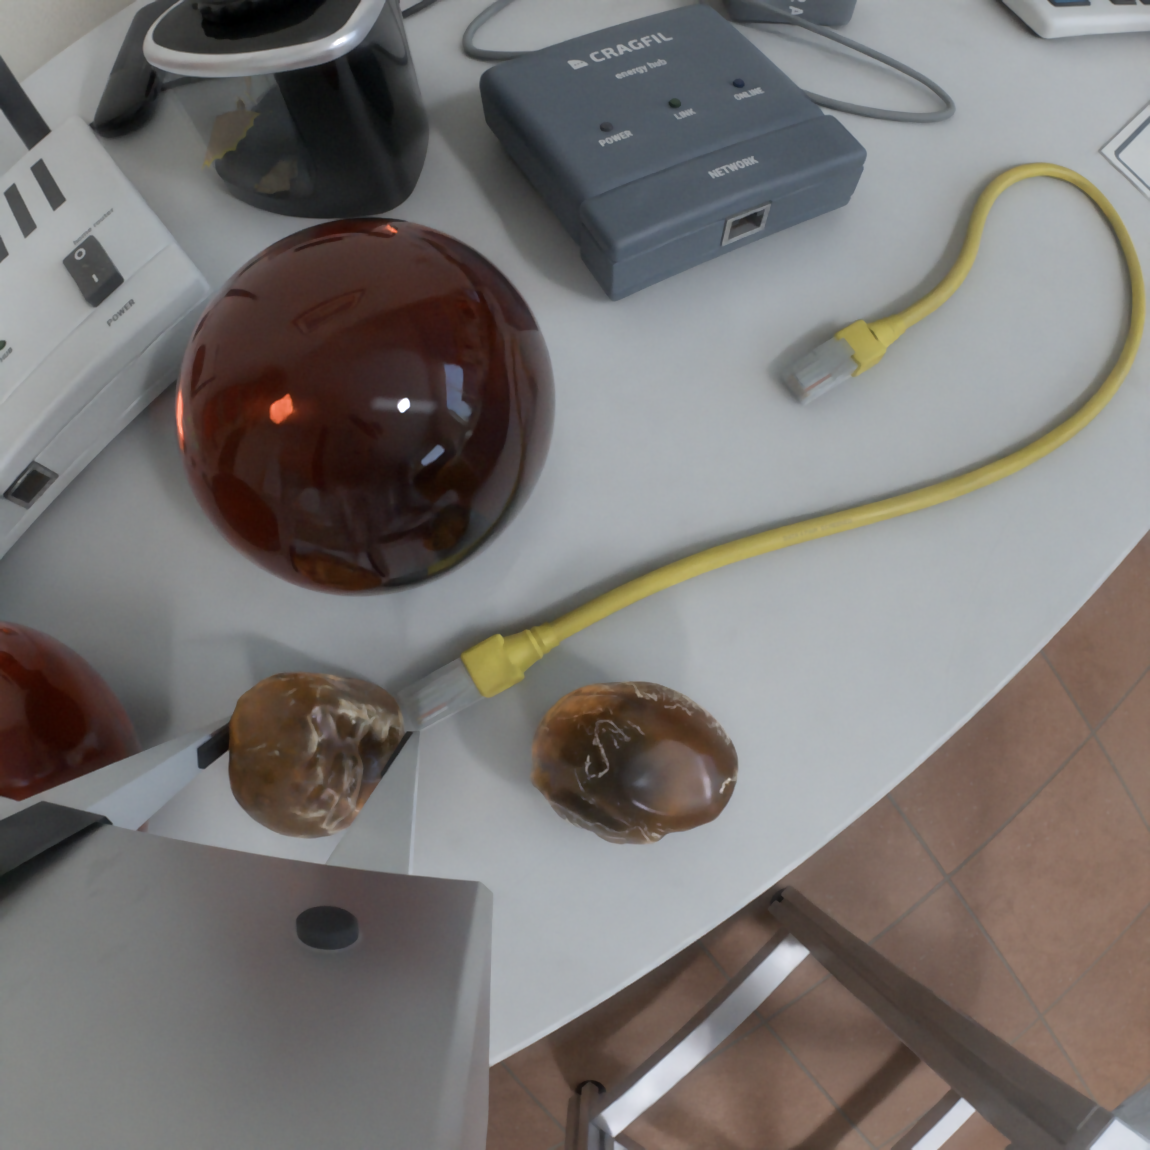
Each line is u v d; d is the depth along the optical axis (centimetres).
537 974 19.0
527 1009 18.8
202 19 17.2
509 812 20.0
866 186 24.2
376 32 17.7
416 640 21.1
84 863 6.9
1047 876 88.2
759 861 19.6
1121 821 89.2
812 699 20.5
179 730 20.6
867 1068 83.4
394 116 20.9
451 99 25.4
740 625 21.0
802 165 20.5
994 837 89.9
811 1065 83.9
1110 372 22.6
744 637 20.9
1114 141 25.0
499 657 20.0
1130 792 90.1
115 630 21.3
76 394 19.4
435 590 21.4
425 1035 5.3
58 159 21.4
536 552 21.6
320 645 21.1
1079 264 23.5
